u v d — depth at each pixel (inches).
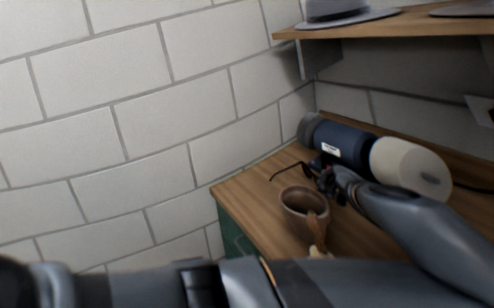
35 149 29.19
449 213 10.21
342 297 9.61
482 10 14.14
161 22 32.52
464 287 9.65
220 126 33.67
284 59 35.96
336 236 19.09
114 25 31.42
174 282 9.30
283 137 35.77
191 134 32.81
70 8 30.55
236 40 34.38
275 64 35.58
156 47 32.30
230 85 34.08
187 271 10.08
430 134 23.55
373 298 9.54
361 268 10.64
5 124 28.66
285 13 36.30
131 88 31.60
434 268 10.10
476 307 9.35
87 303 7.01
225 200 27.99
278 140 35.61
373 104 27.23
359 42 27.34
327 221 17.77
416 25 14.97
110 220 30.46
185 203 32.44
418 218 10.28
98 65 30.98
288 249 18.91
